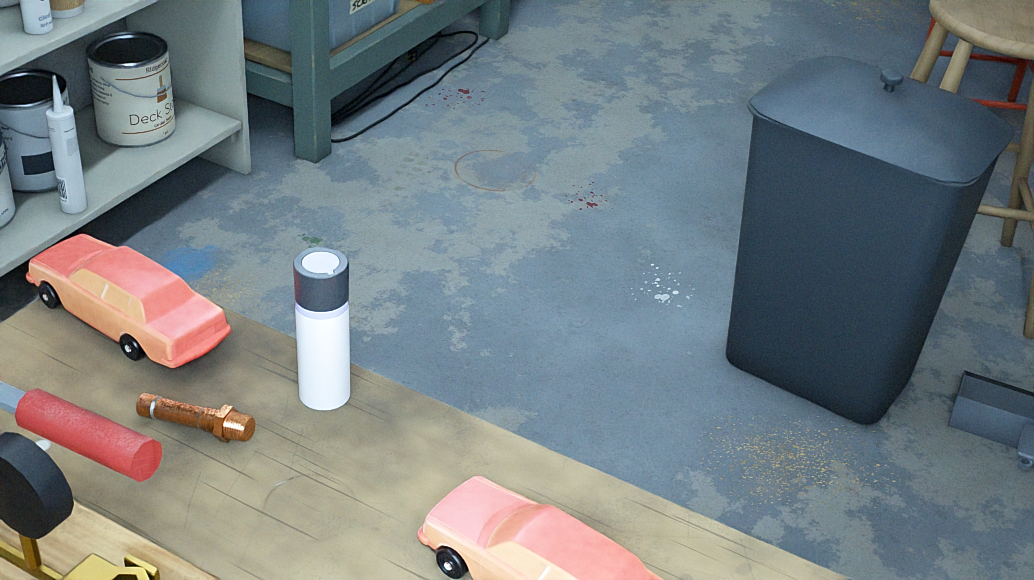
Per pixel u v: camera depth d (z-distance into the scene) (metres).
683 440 2.299
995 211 2.504
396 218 2.825
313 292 0.924
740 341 2.435
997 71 3.659
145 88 2.659
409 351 2.453
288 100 2.945
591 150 3.126
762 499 2.191
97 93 2.672
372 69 3.110
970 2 2.436
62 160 2.435
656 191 2.990
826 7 3.949
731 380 2.446
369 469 0.942
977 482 2.258
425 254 2.720
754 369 2.449
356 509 0.909
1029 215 2.498
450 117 3.215
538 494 0.933
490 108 3.267
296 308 0.945
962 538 2.144
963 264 2.826
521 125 3.205
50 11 2.291
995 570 2.090
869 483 2.239
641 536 0.906
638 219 2.887
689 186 3.019
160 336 0.992
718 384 2.434
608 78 3.449
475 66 3.455
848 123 2.083
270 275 2.623
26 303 2.494
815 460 2.279
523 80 3.406
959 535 2.150
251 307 2.532
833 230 2.183
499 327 2.532
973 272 2.803
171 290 1.018
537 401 2.360
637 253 2.776
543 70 3.462
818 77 2.185
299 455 0.949
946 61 3.689
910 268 2.129
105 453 0.664
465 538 0.845
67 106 2.416
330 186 2.915
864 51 3.704
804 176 2.163
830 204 2.160
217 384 1.007
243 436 0.938
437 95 3.305
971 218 2.226
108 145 2.727
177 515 0.892
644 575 0.820
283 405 0.992
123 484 0.913
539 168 3.040
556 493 0.935
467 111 3.246
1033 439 2.261
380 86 3.312
